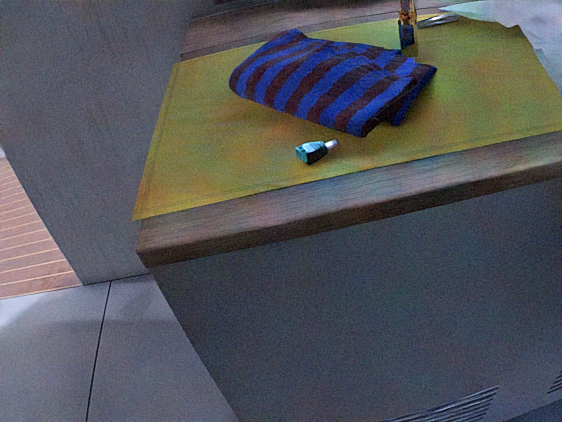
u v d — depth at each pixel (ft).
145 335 3.317
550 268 1.218
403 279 1.150
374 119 1.151
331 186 0.990
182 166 1.180
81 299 3.754
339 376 1.428
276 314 1.182
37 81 2.687
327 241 1.035
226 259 1.039
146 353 3.176
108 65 2.702
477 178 0.918
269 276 1.088
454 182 0.920
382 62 1.319
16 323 3.638
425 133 1.082
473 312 1.295
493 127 1.048
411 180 0.952
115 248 3.659
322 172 1.034
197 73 1.731
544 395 1.923
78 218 3.428
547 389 1.876
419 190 0.924
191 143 1.271
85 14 2.467
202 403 2.770
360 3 2.165
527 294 1.284
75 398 2.921
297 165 1.076
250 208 0.985
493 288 1.232
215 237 0.943
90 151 3.073
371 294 1.172
